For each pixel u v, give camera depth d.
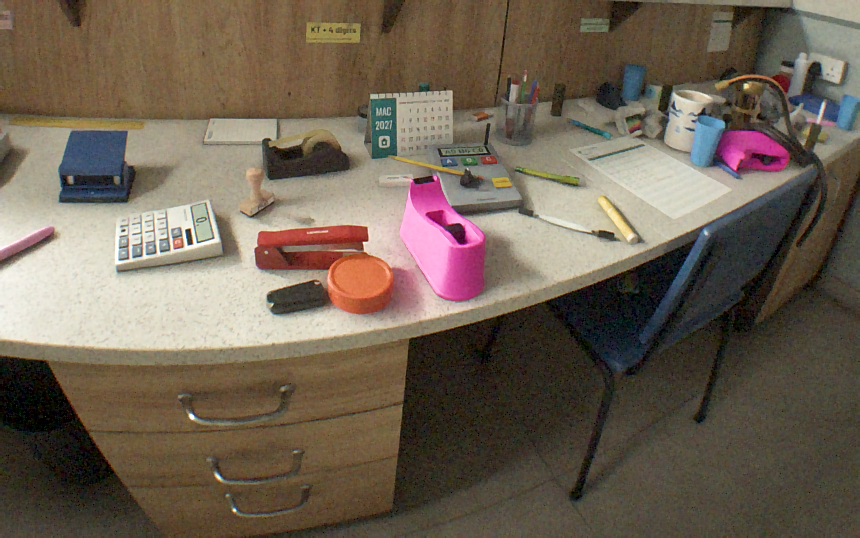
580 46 1.226
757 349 0.991
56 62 0.741
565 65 1.217
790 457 0.601
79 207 0.513
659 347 0.580
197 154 0.739
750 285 1.086
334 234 0.515
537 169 0.833
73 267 0.402
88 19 0.758
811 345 0.948
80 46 0.758
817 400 0.741
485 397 0.927
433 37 1.051
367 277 0.477
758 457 0.631
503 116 0.994
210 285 0.445
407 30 1.024
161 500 0.379
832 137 0.977
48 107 0.744
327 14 0.949
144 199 0.576
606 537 0.518
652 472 0.663
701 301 0.593
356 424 0.474
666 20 1.351
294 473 0.409
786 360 0.918
